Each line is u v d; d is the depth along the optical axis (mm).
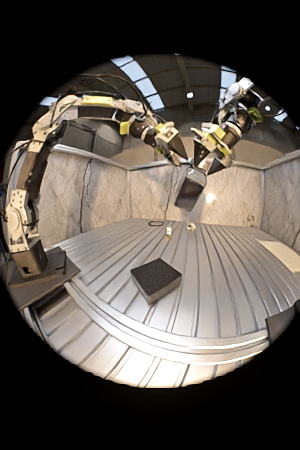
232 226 633
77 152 347
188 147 1048
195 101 3473
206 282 186
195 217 757
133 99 3493
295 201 156
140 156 1342
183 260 287
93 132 4059
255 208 536
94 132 4130
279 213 303
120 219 869
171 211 822
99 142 4871
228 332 57
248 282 145
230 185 590
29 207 81
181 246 380
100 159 523
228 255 285
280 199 285
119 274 220
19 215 53
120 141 6780
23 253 57
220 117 130
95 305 98
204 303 132
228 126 116
